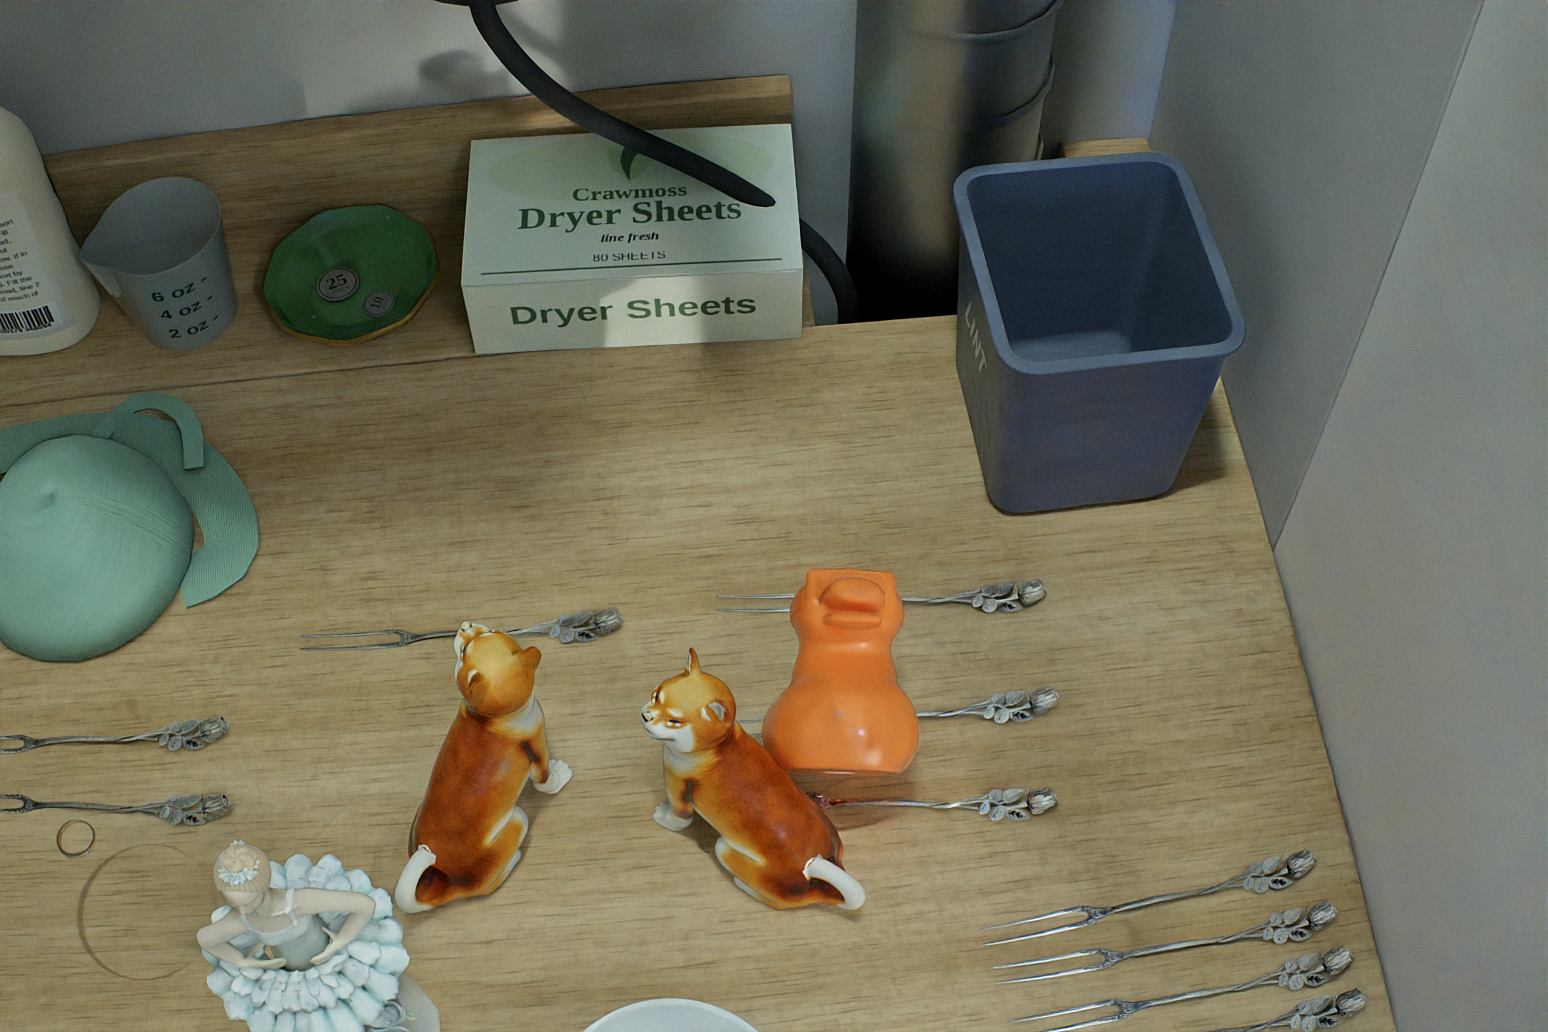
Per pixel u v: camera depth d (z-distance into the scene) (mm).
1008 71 889
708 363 981
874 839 833
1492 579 662
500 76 983
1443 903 727
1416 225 702
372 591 902
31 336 965
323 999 655
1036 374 812
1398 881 778
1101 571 913
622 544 919
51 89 939
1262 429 926
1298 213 838
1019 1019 783
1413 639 746
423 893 796
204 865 819
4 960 788
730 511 930
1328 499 837
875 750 772
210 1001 782
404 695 871
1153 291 935
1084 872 824
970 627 895
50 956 790
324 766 849
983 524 927
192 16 914
